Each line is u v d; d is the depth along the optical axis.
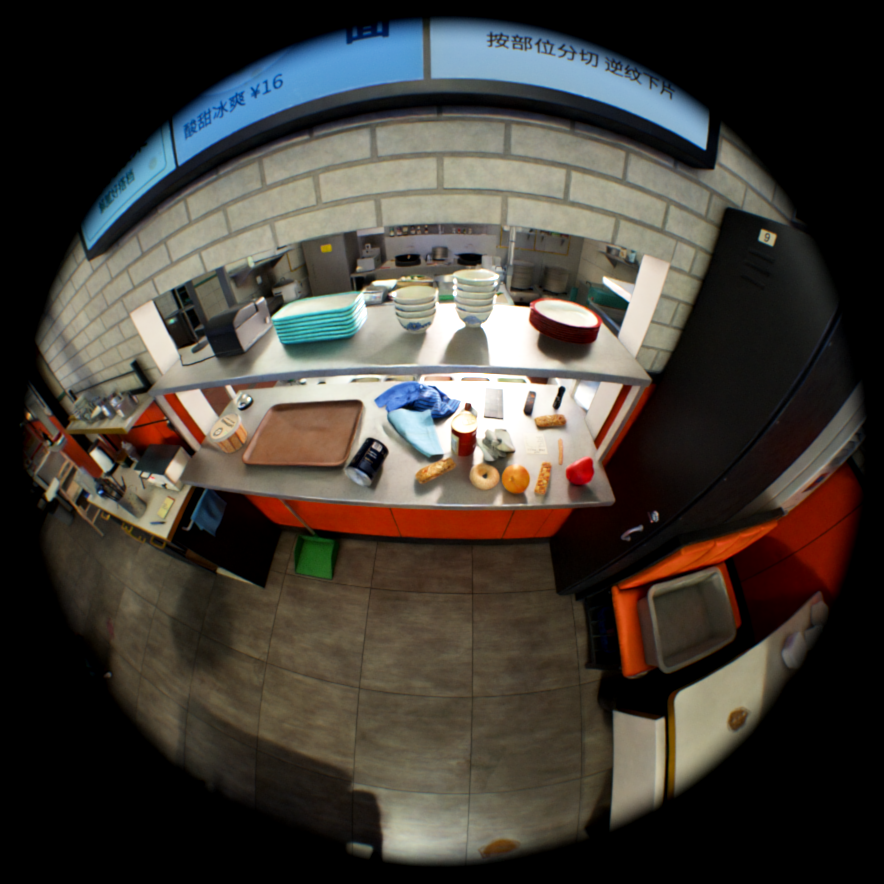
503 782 0.641
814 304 0.131
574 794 0.516
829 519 0.459
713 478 0.428
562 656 1.113
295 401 1.031
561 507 0.724
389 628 1.261
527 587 1.407
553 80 0.148
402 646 1.195
